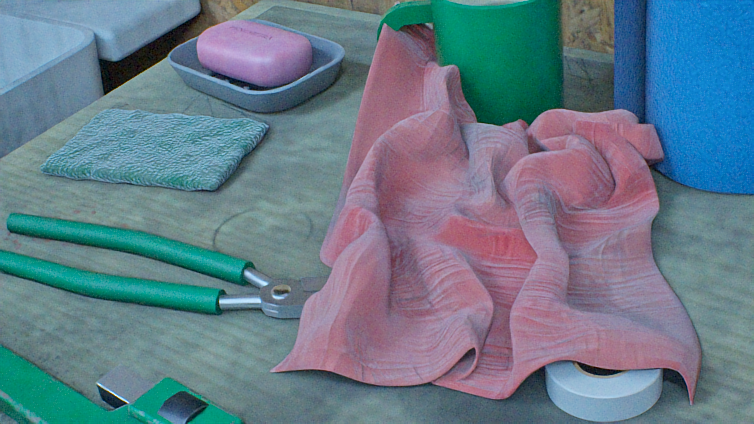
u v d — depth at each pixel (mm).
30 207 765
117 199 762
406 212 711
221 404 586
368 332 601
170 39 1128
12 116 929
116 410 556
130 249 700
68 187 781
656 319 602
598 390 544
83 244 717
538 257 622
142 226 731
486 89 742
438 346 596
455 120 725
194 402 541
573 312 584
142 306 661
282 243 699
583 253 646
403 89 764
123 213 746
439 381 579
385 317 613
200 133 806
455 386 574
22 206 767
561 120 719
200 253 676
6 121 925
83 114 868
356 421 566
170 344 630
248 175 770
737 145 672
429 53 787
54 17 1032
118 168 777
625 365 548
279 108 829
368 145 750
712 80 657
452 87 747
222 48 849
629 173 683
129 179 771
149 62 1162
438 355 591
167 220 734
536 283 600
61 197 771
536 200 661
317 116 828
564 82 832
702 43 649
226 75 859
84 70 979
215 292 642
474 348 594
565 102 807
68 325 654
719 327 595
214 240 709
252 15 989
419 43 785
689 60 659
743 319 598
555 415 555
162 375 609
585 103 803
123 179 772
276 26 906
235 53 841
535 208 658
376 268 612
